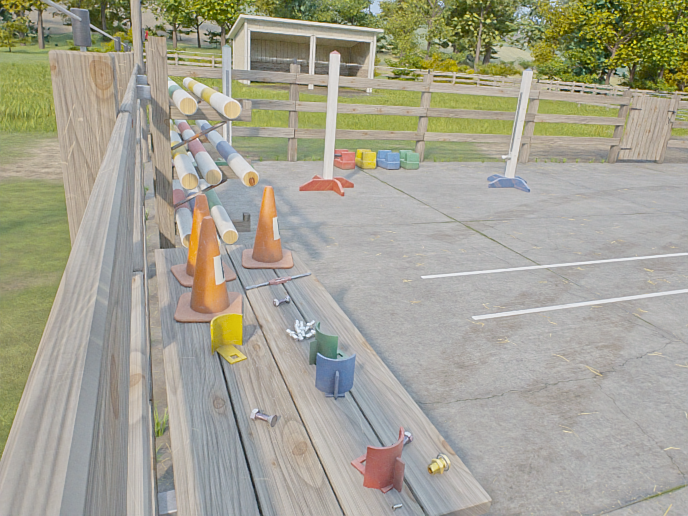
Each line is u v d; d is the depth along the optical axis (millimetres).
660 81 45336
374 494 947
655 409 2313
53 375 195
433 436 1111
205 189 3024
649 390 2457
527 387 2410
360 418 1151
